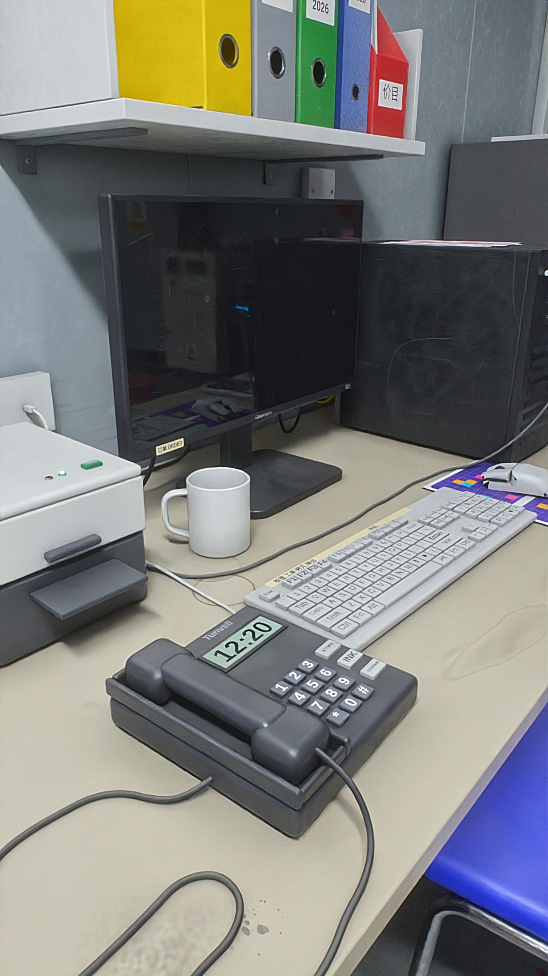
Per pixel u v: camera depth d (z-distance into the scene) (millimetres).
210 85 767
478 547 878
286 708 513
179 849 479
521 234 1654
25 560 648
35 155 930
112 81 696
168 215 829
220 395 980
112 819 502
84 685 643
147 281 828
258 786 485
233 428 1022
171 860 471
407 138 1132
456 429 1228
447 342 1193
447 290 1167
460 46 1663
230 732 538
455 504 991
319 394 1181
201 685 534
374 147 1023
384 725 561
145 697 563
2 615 644
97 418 1115
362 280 1274
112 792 519
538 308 1096
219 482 920
